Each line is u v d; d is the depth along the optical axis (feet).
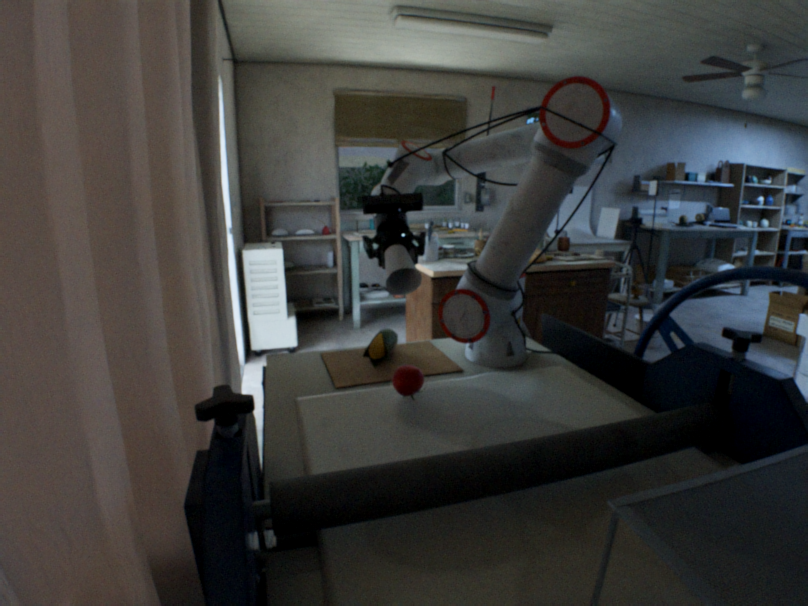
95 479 1.152
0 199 0.887
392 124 14.619
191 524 1.421
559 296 9.137
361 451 2.307
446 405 2.795
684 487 1.192
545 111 2.406
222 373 3.979
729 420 2.187
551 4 8.822
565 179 2.524
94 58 1.466
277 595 1.450
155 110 2.222
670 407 2.580
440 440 2.402
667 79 14.339
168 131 2.308
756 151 19.350
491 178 16.164
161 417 1.897
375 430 2.508
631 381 3.073
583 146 2.349
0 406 0.927
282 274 11.117
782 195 19.045
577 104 2.305
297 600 1.433
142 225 1.751
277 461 2.228
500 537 1.708
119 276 1.673
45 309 1.005
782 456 1.292
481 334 2.932
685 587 1.409
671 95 16.767
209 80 3.717
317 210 14.820
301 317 15.125
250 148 13.795
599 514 1.814
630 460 1.997
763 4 7.315
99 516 1.163
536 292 8.965
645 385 2.773
